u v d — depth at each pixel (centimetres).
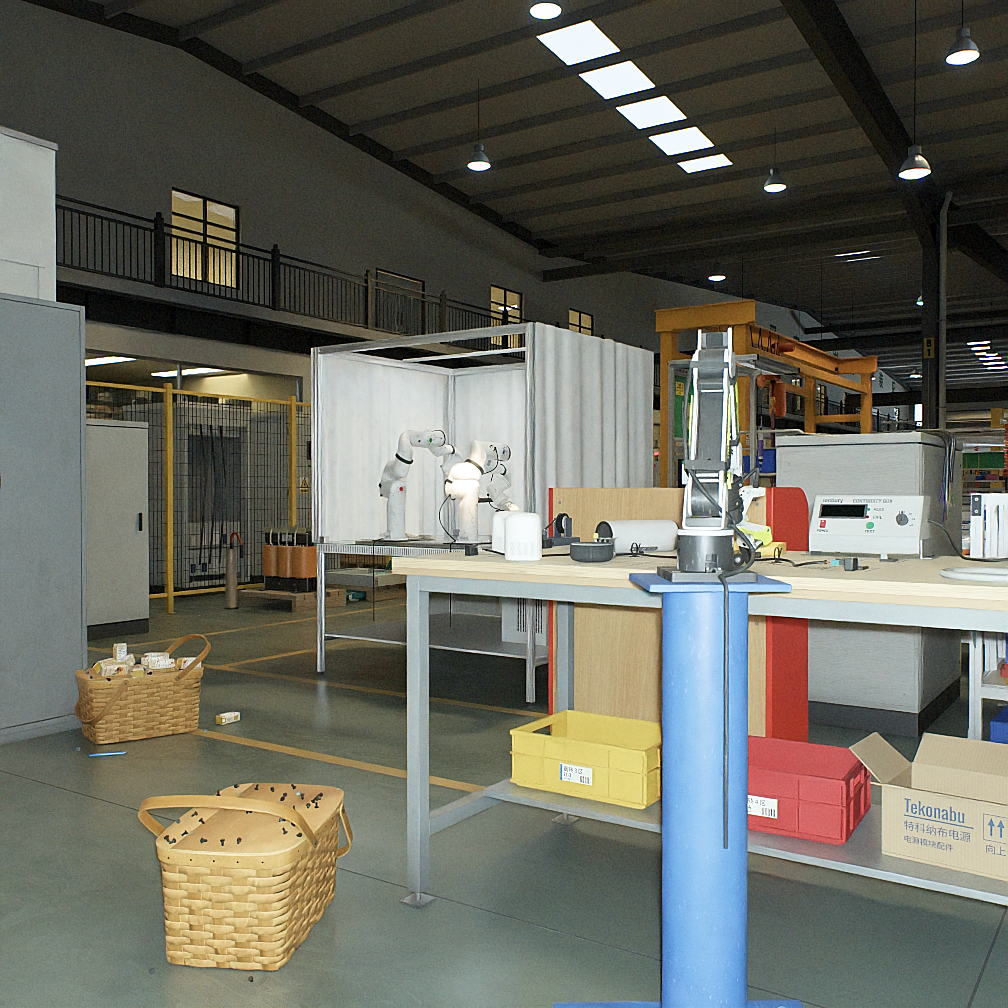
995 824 202.3
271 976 206.4
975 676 367.9
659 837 289.0
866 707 417.6
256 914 207.2
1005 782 220.8
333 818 234.2
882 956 215.1
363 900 244.7
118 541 686.4
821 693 426.7
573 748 256.8
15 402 397.8
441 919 233.8
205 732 414.4
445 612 683.9
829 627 424.4
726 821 153.8
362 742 398.1
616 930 227.9
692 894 162.8
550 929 228.4
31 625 404.1
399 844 283.4
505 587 226.1
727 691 153.5
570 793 256.5
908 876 203.9
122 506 688.8
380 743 396.6
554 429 471.3
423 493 624.7
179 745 393.6
